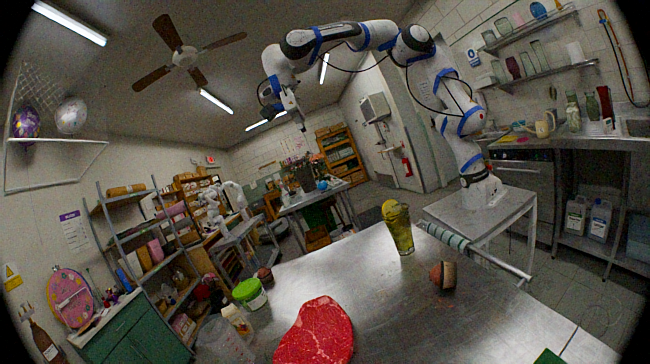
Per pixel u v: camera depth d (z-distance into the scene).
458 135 0.590
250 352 0.348
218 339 1.406
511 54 0.948
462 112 0.503
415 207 2.842
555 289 0.521
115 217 1.324
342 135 6.199
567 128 0.570
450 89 0.537
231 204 5.087
